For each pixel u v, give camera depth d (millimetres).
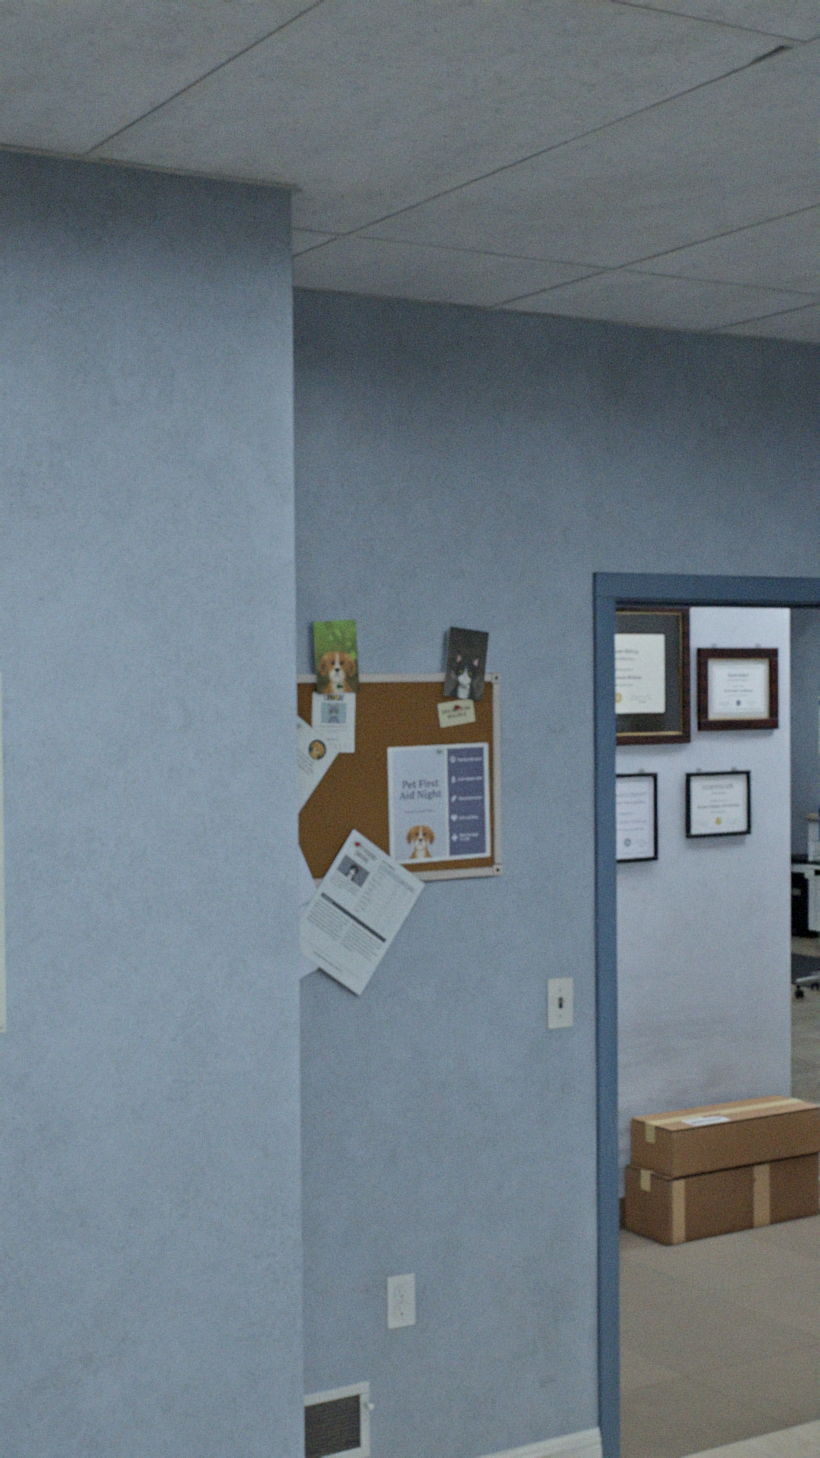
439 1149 4212
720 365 4578
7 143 2907
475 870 4231
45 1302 2997
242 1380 3174
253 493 3155
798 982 11082
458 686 4195
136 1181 3071
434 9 2341
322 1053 4060
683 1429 4745
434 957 4197
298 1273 3221
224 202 3120
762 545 4654
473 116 2787
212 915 3131
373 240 3557
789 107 2756
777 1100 6698
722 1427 4756
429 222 3429
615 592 4415
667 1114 6499
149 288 3056
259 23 2386
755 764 6756
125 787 3050
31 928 2974
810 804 14058
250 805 3163
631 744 6450
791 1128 6536
